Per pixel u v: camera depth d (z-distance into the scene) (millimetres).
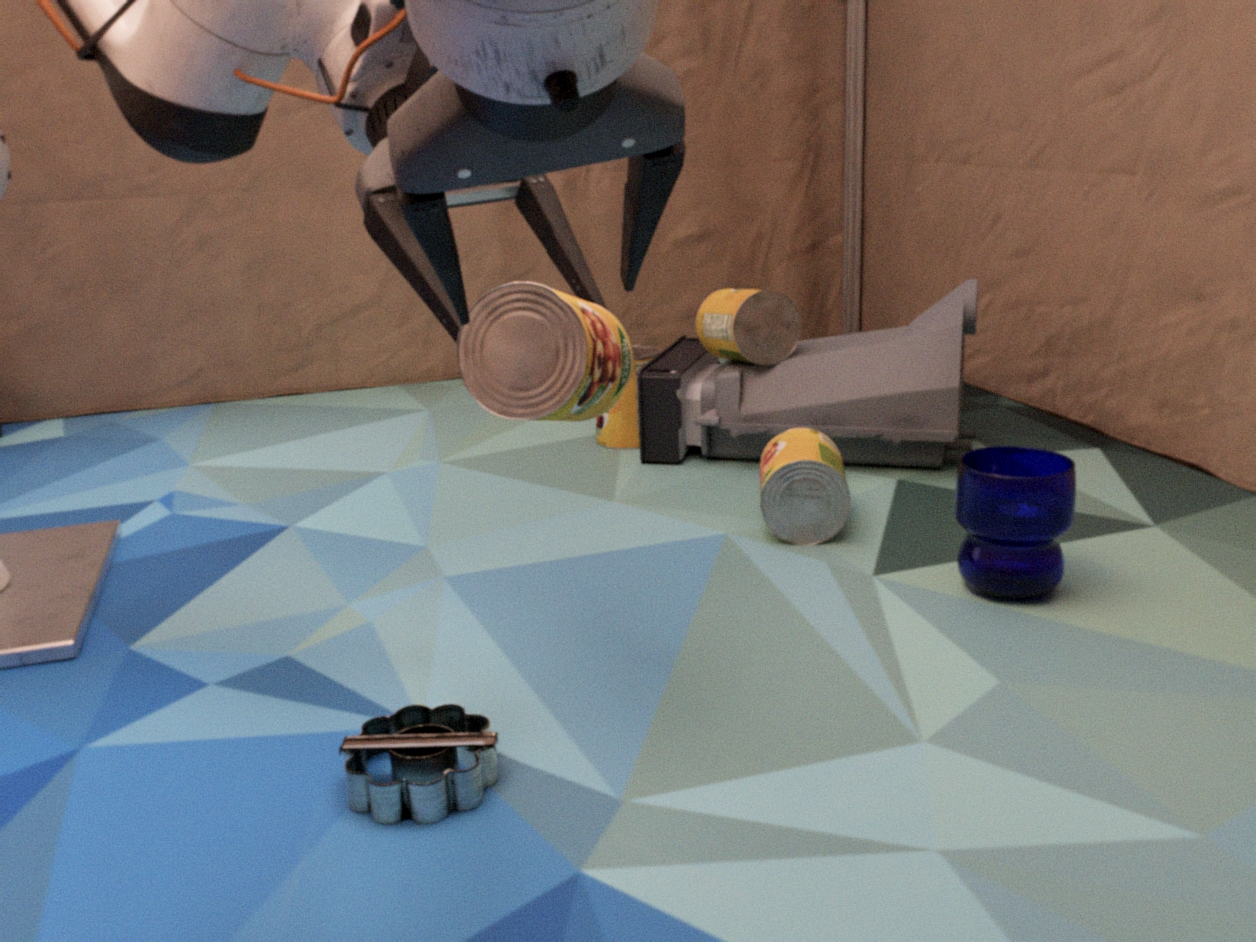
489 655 830
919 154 1595
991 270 1470
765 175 1742
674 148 508
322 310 1616
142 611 929
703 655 817
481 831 628
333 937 552
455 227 1635
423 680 798
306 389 1638
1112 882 568
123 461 1344
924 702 742
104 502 1201
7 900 588
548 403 649
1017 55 1368
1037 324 1393
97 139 1482
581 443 1341
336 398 1602
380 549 1040
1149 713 718
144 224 1523
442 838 624
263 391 1621
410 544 1050
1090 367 1318
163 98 798
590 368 653
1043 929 538
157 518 1146
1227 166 1092
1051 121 1321
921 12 1547
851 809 634
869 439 1195
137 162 1501
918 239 1626
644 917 557
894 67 1648
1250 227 1069
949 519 1057
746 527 1057
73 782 691
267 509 1159
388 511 1139
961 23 1472
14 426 1522
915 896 564
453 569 988
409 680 798
